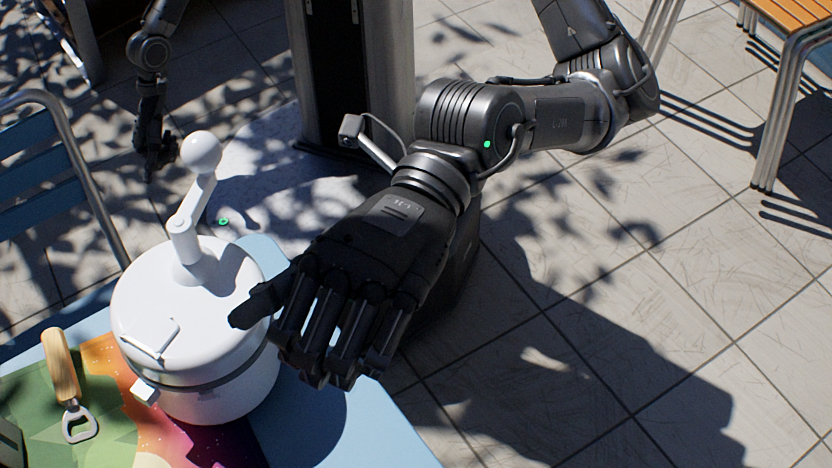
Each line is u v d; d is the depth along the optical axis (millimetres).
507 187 2030
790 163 2074
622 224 1949
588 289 1831
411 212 635
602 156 2093
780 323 1753
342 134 720
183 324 741
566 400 1656
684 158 2087
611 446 1585
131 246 1934
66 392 818
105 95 2305
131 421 821
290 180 1704
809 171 2055
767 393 1641
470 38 2415
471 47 2387
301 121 1723
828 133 2152
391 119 1612
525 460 1574
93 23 2277
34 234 1968
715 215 1961
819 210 1966
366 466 793
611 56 915
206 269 770
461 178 663
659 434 1597
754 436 1578
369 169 1718
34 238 1959
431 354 1734
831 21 1705
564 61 969
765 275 1841
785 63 1685
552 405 1650
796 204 1980
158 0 1498
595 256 1890
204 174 767
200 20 2521
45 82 2366
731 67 2330
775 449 1555
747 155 2093
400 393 1677
